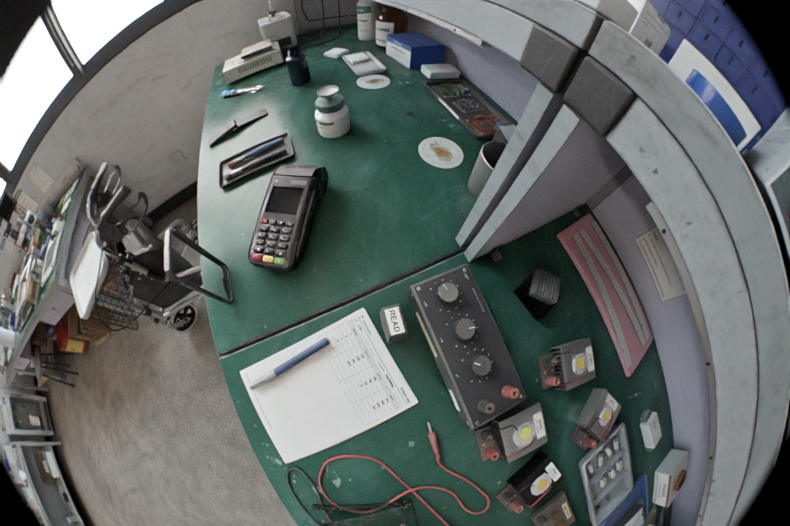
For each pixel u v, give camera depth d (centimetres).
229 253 35.8
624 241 35.4
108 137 59.2
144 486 63.2
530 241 37.8
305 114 47.9
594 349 31.5
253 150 41.8
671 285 25.9
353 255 36.1
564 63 9.2
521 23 9.8
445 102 48.4
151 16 29.3
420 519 22.9
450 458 26.6
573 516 19.5
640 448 23.4
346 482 25.1
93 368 86.5
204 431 87.6
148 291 66.2
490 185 23.9
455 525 22.3
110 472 57.0
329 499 23.7
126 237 56.4
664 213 8.0
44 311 33.9
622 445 23.7
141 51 39.5
